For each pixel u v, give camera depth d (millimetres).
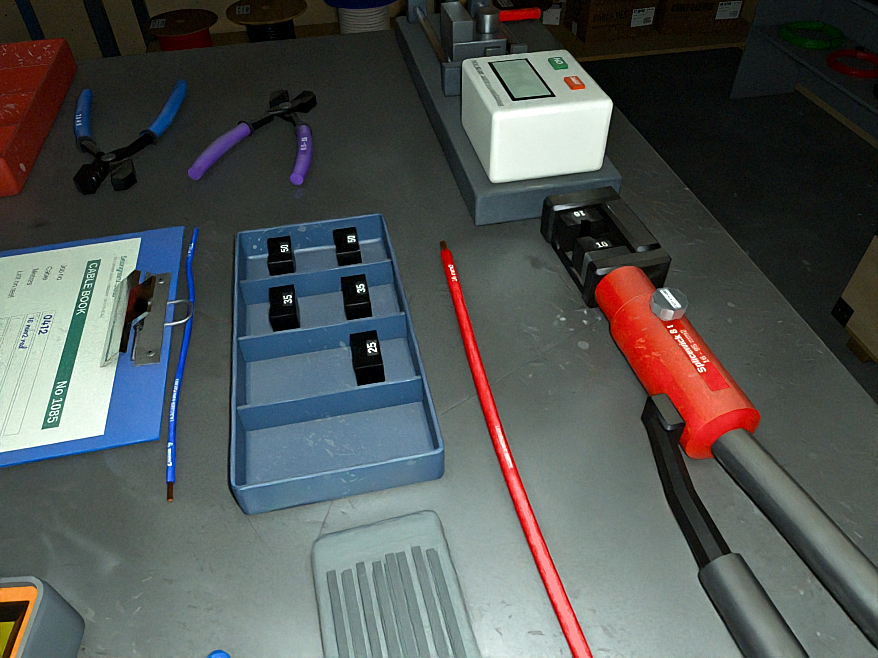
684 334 405
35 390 434
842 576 310
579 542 358
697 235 555
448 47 705
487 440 407
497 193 534
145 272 520
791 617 327
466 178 555
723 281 512
